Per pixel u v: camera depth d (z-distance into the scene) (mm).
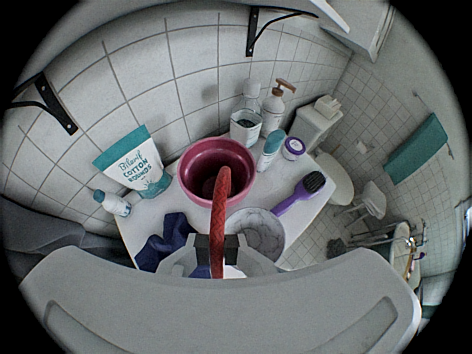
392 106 439
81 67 65
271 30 204
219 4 104
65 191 169
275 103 329
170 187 350
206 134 426
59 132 99
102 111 157
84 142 162
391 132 556
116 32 63
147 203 326
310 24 200
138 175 240
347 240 1094
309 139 705
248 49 236
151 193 301
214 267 90
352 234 1109
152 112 245
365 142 836
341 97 805
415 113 267
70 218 212
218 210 90
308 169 400
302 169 398
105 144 209
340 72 612
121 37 77
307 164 408
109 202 227
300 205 348
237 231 302
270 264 64
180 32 133
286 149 382
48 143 84
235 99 376
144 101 212
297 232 316
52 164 111
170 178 348
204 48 190
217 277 94
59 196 155
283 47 274
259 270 60
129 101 188
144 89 191
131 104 196
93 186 243
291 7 82
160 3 56
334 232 1137
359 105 705
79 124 131
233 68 275
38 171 78
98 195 197
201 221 318
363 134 817
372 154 821
